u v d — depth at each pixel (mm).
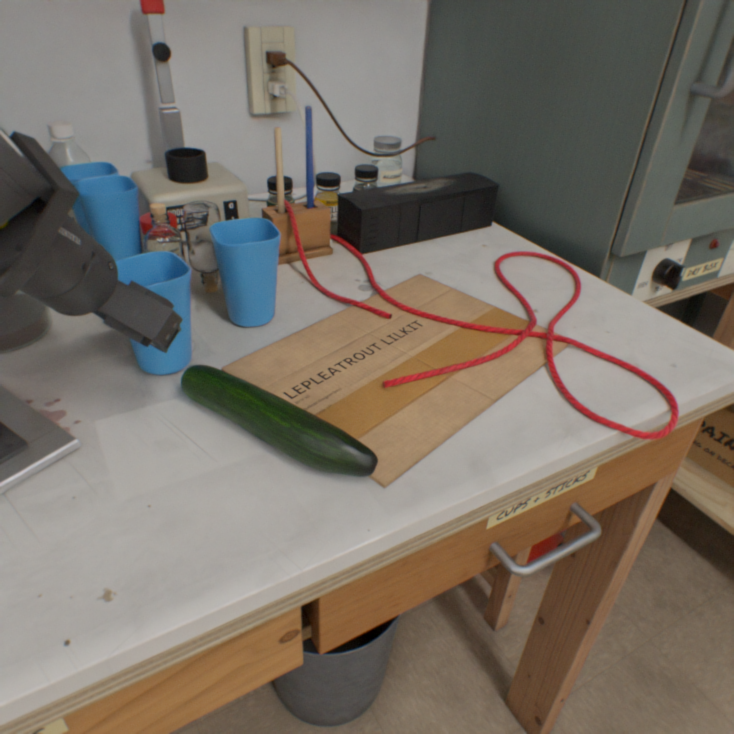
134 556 390
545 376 576
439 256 793
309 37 886
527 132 836
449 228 844
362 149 948
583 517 560
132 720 396
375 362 576
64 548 393
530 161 845
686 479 1449
